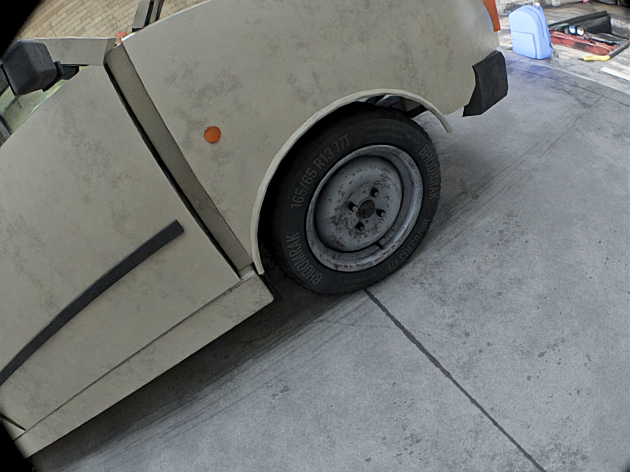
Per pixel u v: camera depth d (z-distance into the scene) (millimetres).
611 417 503
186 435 860
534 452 548
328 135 726
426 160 895
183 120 544
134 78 491
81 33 2262
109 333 653
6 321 473
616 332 643
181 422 899
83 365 647
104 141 485
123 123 491
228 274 756
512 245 987
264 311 1140
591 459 460
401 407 763
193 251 677
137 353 737
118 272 596
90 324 613
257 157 646
